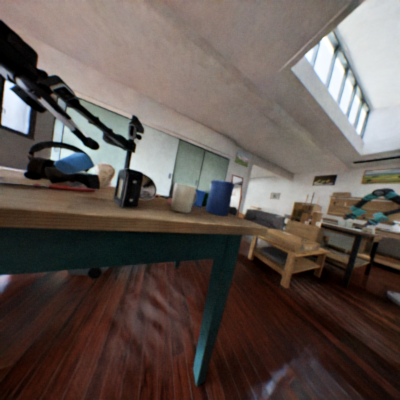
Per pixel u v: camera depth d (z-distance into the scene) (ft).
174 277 2.875
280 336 2.004
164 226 0.700
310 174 12.393
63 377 1.199
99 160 6.055
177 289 2.543
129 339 1.587
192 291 2.569
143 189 1.450
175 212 0.987
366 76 5.941
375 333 2.428
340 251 6.059
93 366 1.305
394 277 5.754
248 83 4.425
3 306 1.671
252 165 10.910
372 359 1.932
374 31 4.404
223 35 3.392
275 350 1.790
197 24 3.276
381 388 1.597
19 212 0.451
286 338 1.991
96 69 5.301
